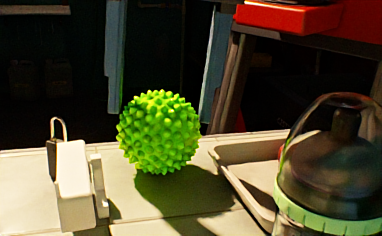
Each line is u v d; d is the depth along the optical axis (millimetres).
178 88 3450
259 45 3565
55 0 3054
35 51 3152
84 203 321
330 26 901
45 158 498
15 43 3098
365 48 896
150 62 3394
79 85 3327
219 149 497
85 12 3134
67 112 2910
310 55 2874
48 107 2980
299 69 3023
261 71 2945
